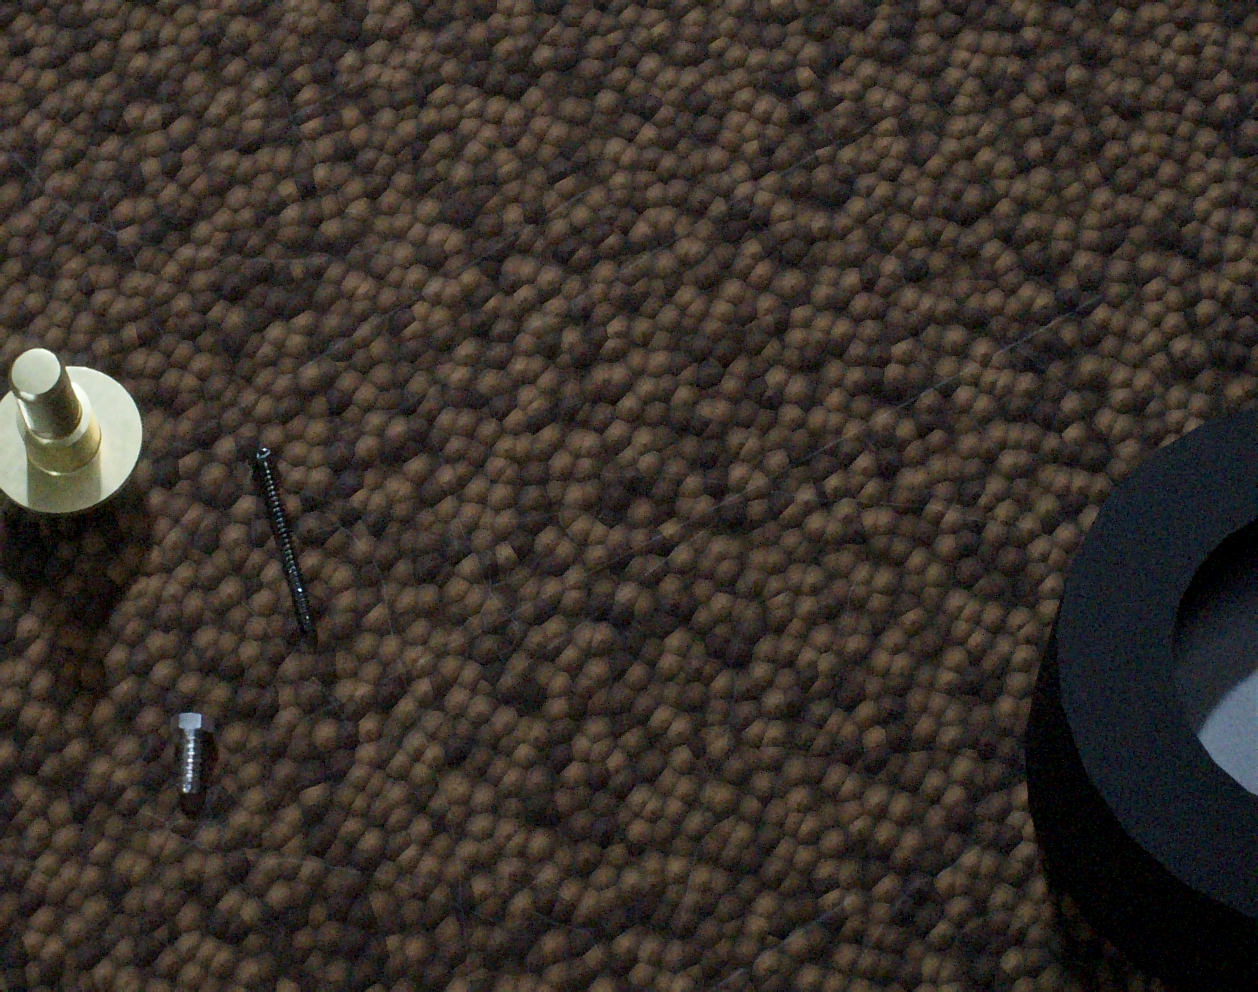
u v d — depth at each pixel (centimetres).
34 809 63.1
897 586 64.8
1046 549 65.1
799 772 63.2
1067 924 61.8
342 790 63.2
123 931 62.0
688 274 67.9
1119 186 68.6
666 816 62.9
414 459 66.2
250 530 65.6
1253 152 69.0
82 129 69.6
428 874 62.4
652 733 63.6
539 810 63.0
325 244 68.3
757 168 68.9
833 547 65.2
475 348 67.2
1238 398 66.5
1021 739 63.4
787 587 64.9
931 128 69.3
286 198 68.8
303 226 68.5
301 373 67.0
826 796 63.0
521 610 64.7
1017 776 63.1
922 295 67.6
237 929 62.0
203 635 64.6
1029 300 67.5
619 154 69.1
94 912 62.2
